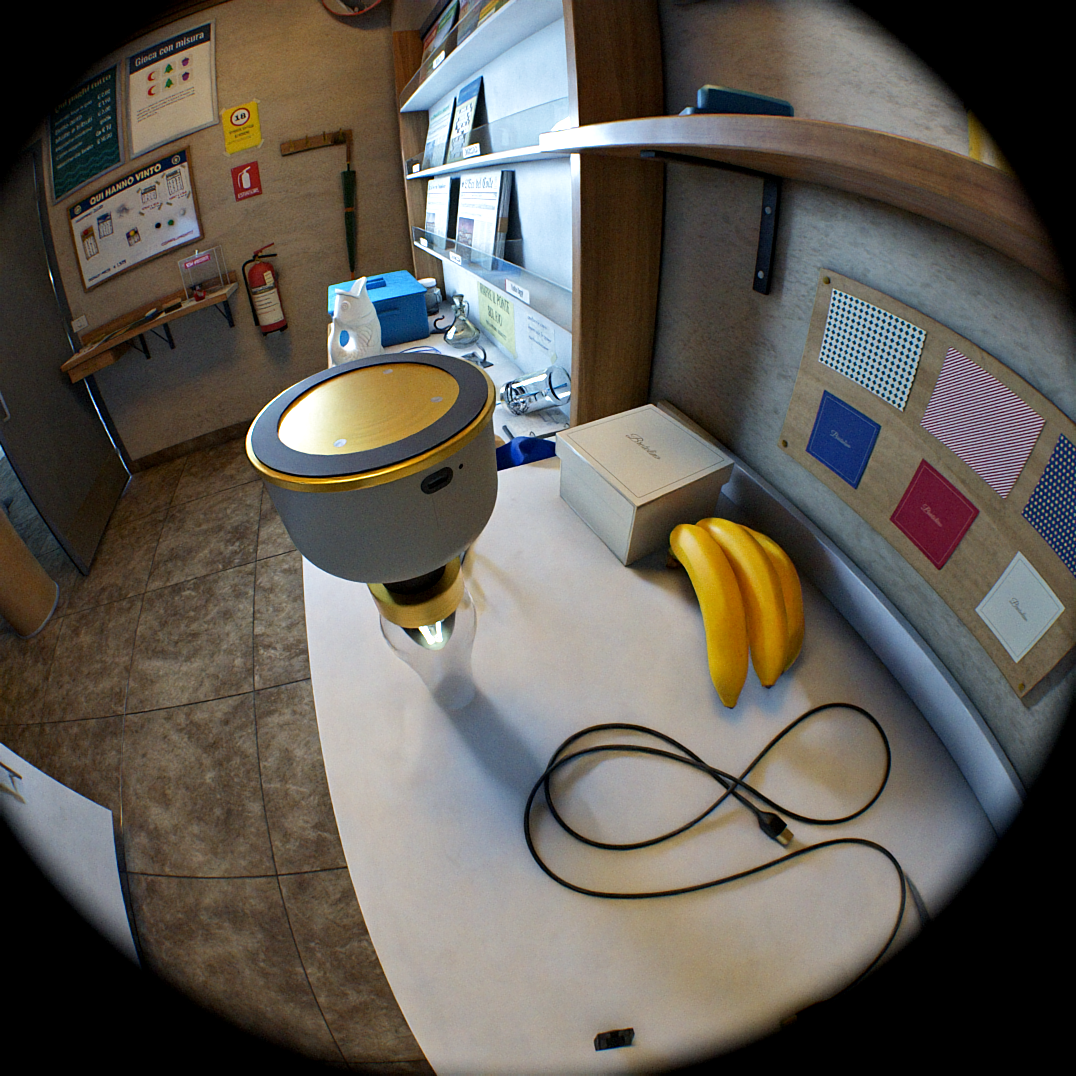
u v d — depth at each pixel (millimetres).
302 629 1435
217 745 1068
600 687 348
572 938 191
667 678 348
